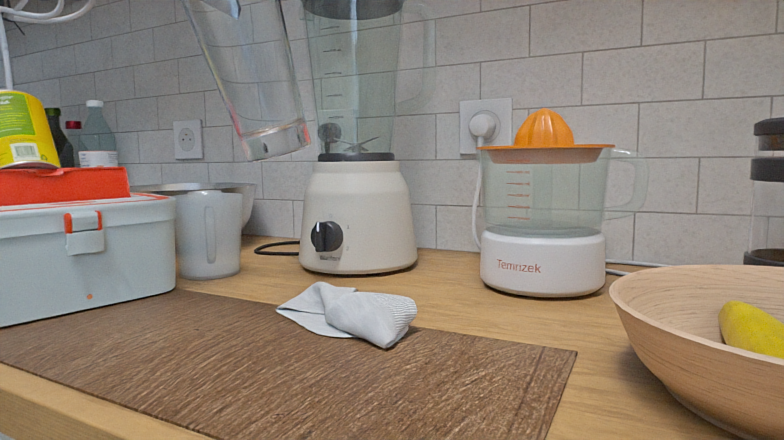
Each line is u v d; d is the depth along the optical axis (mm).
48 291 484
